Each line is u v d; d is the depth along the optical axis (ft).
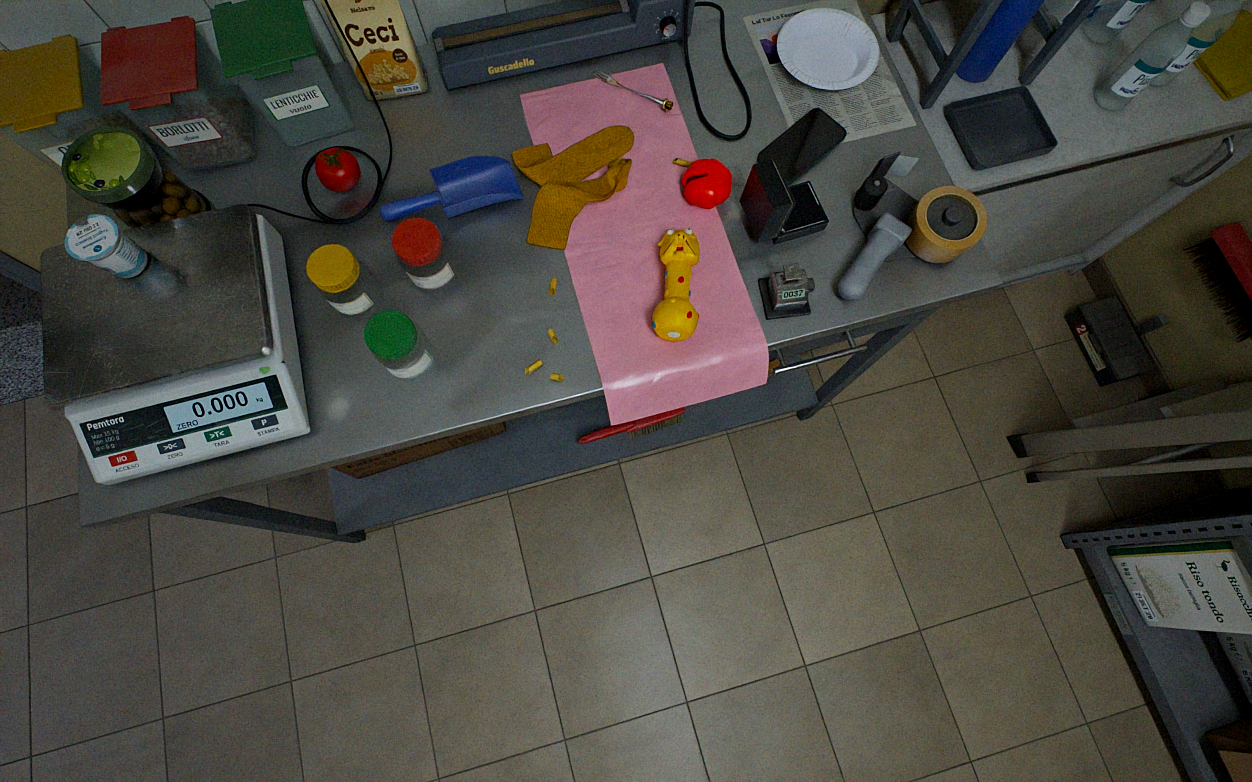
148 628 5.436
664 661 5.386
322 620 5.462
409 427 2.906
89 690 5.296
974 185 3.898
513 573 5.581
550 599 5.521
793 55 3.511
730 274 3.131
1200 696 5.030
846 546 5.663
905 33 4.226
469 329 3.044
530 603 5.512
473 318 3.060
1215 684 5.055
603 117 3.388
